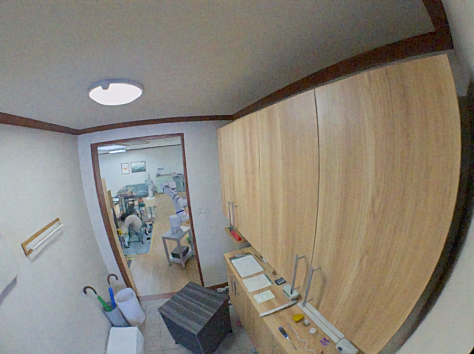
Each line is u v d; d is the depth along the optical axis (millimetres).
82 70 433
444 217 146
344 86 340
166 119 1687
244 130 942
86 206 1488
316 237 499
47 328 364
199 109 1494
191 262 2830
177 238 2552
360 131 326
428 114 166
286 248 667
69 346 443
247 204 1021
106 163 7318
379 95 259
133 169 7842
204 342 1005
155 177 7861
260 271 1332
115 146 3572
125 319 1303
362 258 330
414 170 211
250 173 935
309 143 498
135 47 421
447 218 140
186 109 1436
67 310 652
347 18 295
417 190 206
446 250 243
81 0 153
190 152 1854
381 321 230
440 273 242
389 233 265
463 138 196
